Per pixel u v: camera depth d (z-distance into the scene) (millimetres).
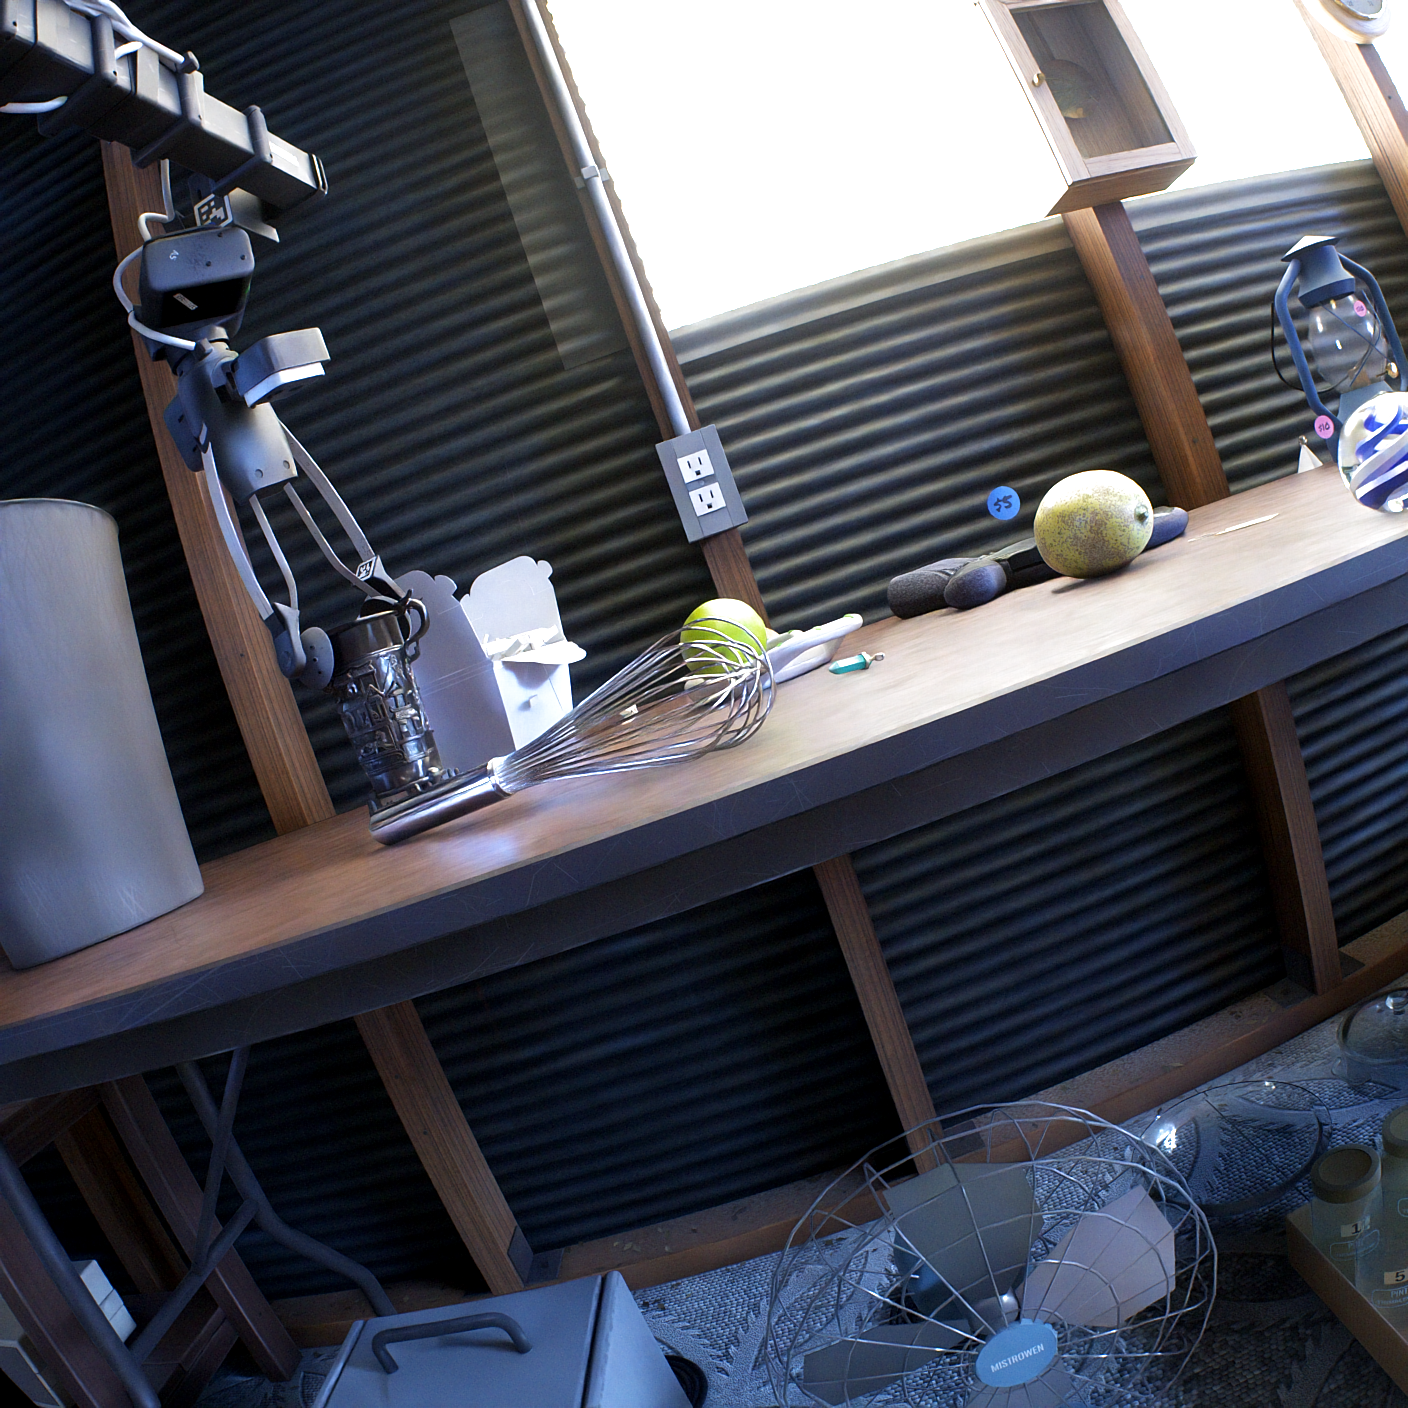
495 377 1172
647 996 1226
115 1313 988
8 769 517
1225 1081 1142
